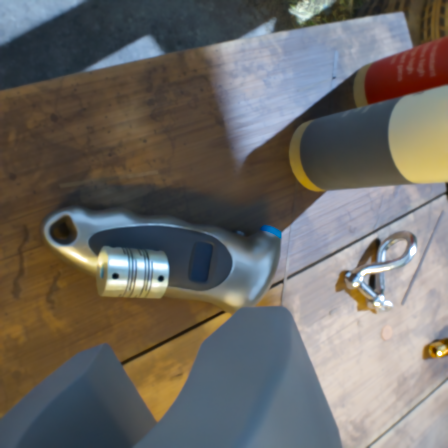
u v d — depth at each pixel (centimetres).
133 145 29.3
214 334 14.5
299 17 146.1
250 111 33.5
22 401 14.6
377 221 39.8
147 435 10.6
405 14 129.2
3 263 25.5
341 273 37.8
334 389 37.5
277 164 34.6
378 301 37.7
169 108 30.4
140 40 120.0
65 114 27.2
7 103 25.6
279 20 141.6
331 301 37.3
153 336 29.9
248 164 33.4
